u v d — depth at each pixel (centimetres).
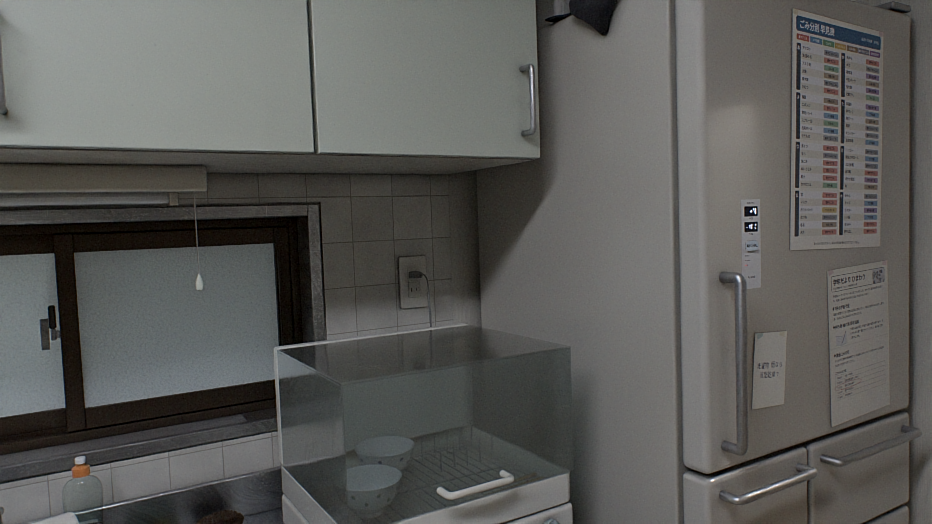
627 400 122.4
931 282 141.7
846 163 125.4
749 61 110.2
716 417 108.8
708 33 104.8
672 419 113.4
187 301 138.5
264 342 147.0
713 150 106.3
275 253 146.7
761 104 112.2
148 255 134.5
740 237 110.4
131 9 91.1
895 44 133.3
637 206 117.3
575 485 136.8
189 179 114.3
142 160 104.8
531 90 121.9
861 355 130.2
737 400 106.4
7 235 123.3
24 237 124.6
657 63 111.5
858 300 129.1
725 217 108.3
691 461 110.7
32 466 117.4
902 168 136.2
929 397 143.4
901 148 135.8
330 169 133.5
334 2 105.8
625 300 121.3
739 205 110.0
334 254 145.3
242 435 136.0
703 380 107.8
